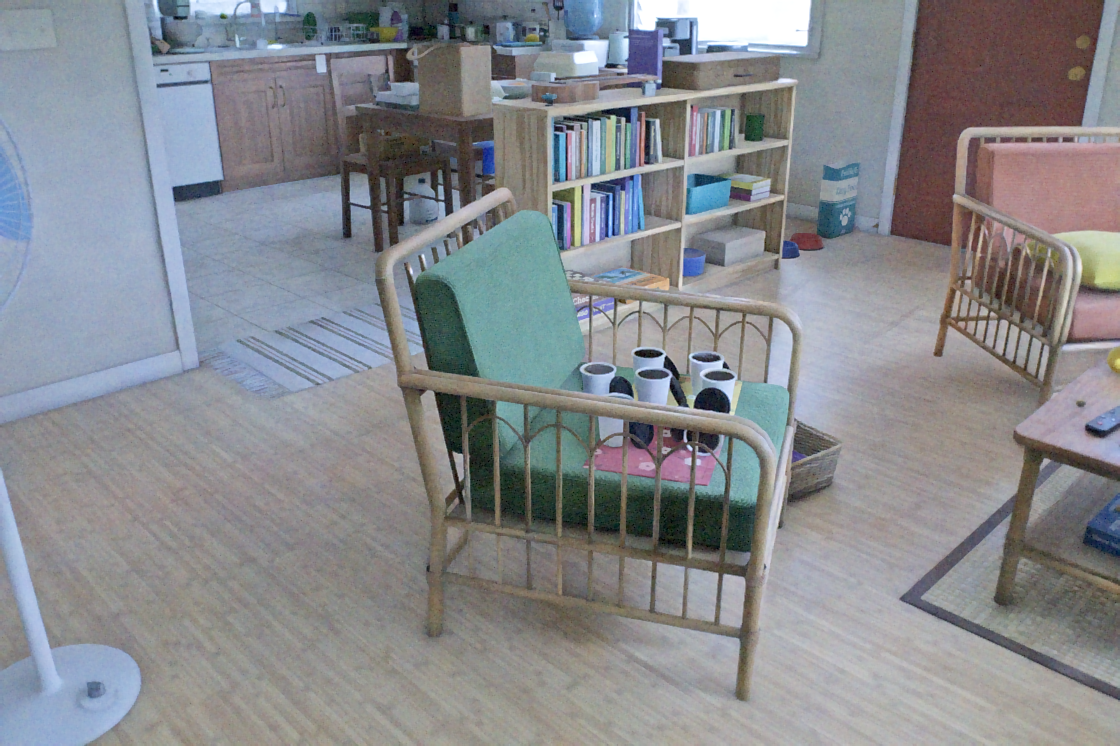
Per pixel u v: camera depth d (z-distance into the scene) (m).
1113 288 2.852
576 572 2.242
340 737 1.745
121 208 3.093
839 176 5.029
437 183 5.564
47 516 2.469
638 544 1.813
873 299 4.171
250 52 6.039
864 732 1.754
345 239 5.154
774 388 2.213
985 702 1.823
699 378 2.136
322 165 6.746
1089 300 2.831
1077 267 2.712
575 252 3.548
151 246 3.199
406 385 1.790
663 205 3.997
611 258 4.126
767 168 4.481
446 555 2.023
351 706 1.822
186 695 1.846
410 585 2.193
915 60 4.842
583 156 3.466
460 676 1.903
